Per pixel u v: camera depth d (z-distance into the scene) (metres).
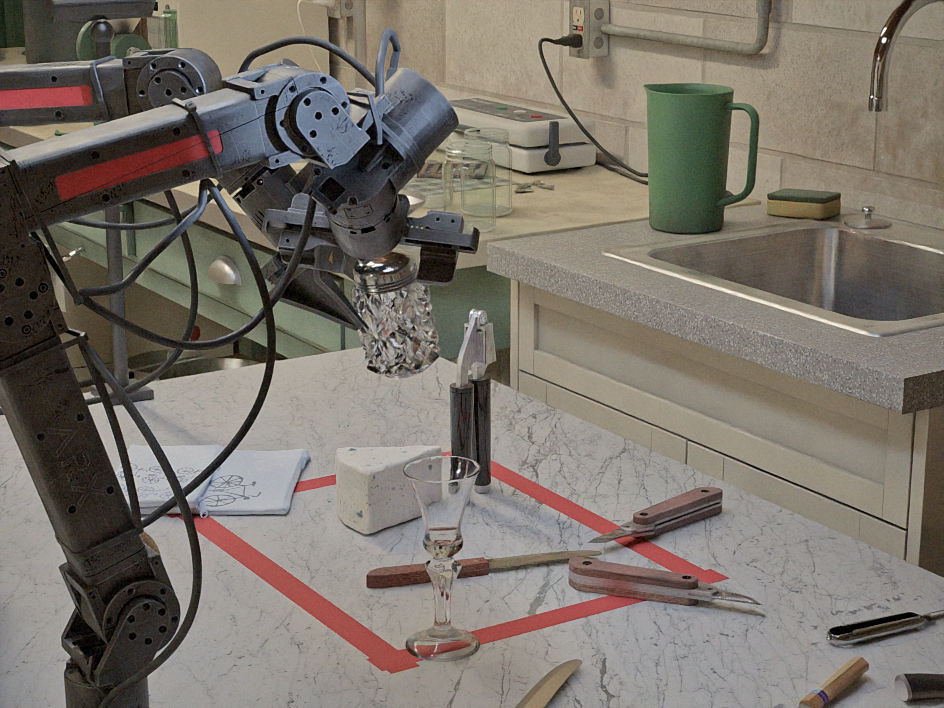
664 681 1.520
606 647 1.583
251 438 2.131
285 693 1.500
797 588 1.705
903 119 2.723
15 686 1.514
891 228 2.679
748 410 2.254
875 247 2.636
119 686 1.338
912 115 2.707
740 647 1.582
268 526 1.861
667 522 1.838
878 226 2.673
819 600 1.678
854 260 2.673
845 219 2.718
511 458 2.060
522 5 3.501
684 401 2.357
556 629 1.619
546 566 1.758
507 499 1.934
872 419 2.063
